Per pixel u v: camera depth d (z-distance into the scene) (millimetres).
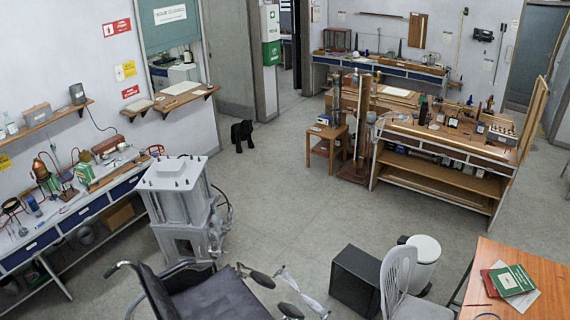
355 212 2989
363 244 2631
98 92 2477
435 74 4195
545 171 3350
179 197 2081
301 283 2323
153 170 2211
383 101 3272
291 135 4398
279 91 5977
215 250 2346
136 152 2596
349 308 2104
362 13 4937
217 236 2387
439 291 2137
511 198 2972
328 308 2117
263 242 2710
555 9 4228
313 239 2717
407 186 3099
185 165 2211
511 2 3455
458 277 2221
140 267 1369
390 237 2677
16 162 1973
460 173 2769
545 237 2424
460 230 2664
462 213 2857
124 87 2691
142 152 2432
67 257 2357
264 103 4593
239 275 1926
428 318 1545
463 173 2766
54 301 2067
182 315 1522
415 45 4677
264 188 3381
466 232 2633
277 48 4264
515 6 3447
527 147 2035
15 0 1658
